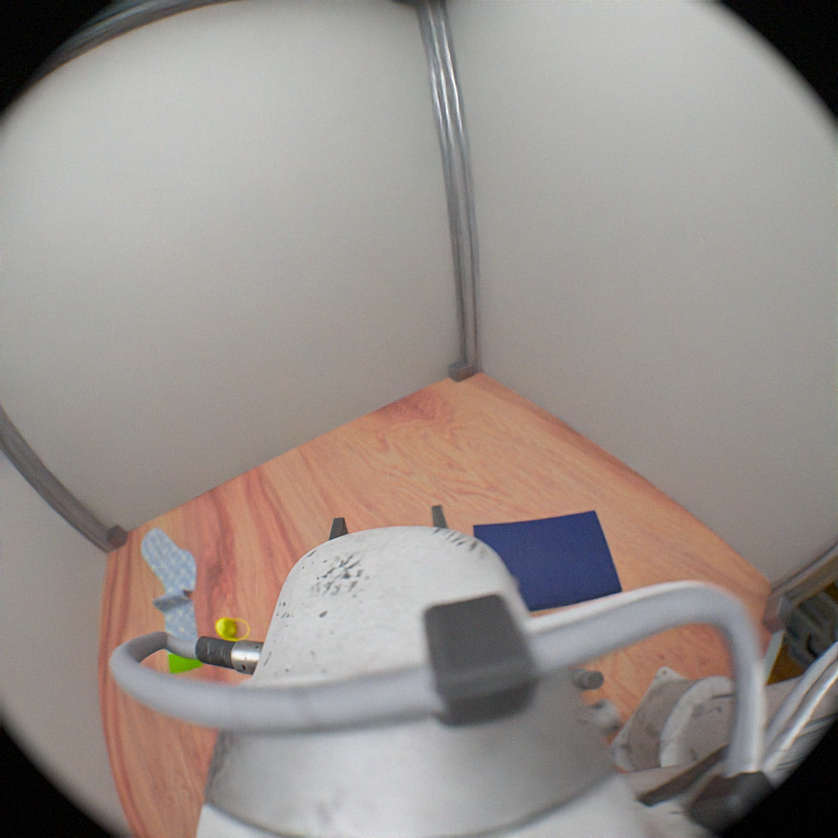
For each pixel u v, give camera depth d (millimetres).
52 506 239
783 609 105
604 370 391
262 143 253
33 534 167
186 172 219
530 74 191
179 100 137
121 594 288
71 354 227
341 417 596
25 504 169
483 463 474
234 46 114
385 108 297
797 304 97
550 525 352
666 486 345
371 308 506
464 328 629
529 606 274
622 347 345
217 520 434
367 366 567
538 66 172
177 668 211
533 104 228
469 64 235
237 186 275
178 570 343
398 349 585
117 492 364
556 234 348
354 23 156
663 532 303
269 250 358
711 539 262
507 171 347
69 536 260
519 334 530
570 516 356
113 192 164
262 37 122
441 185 431
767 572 168
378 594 54
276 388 485
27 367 168
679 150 130
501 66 207
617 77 116
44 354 188
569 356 445
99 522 347
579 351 421
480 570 65
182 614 281
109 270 221
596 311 358
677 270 220
